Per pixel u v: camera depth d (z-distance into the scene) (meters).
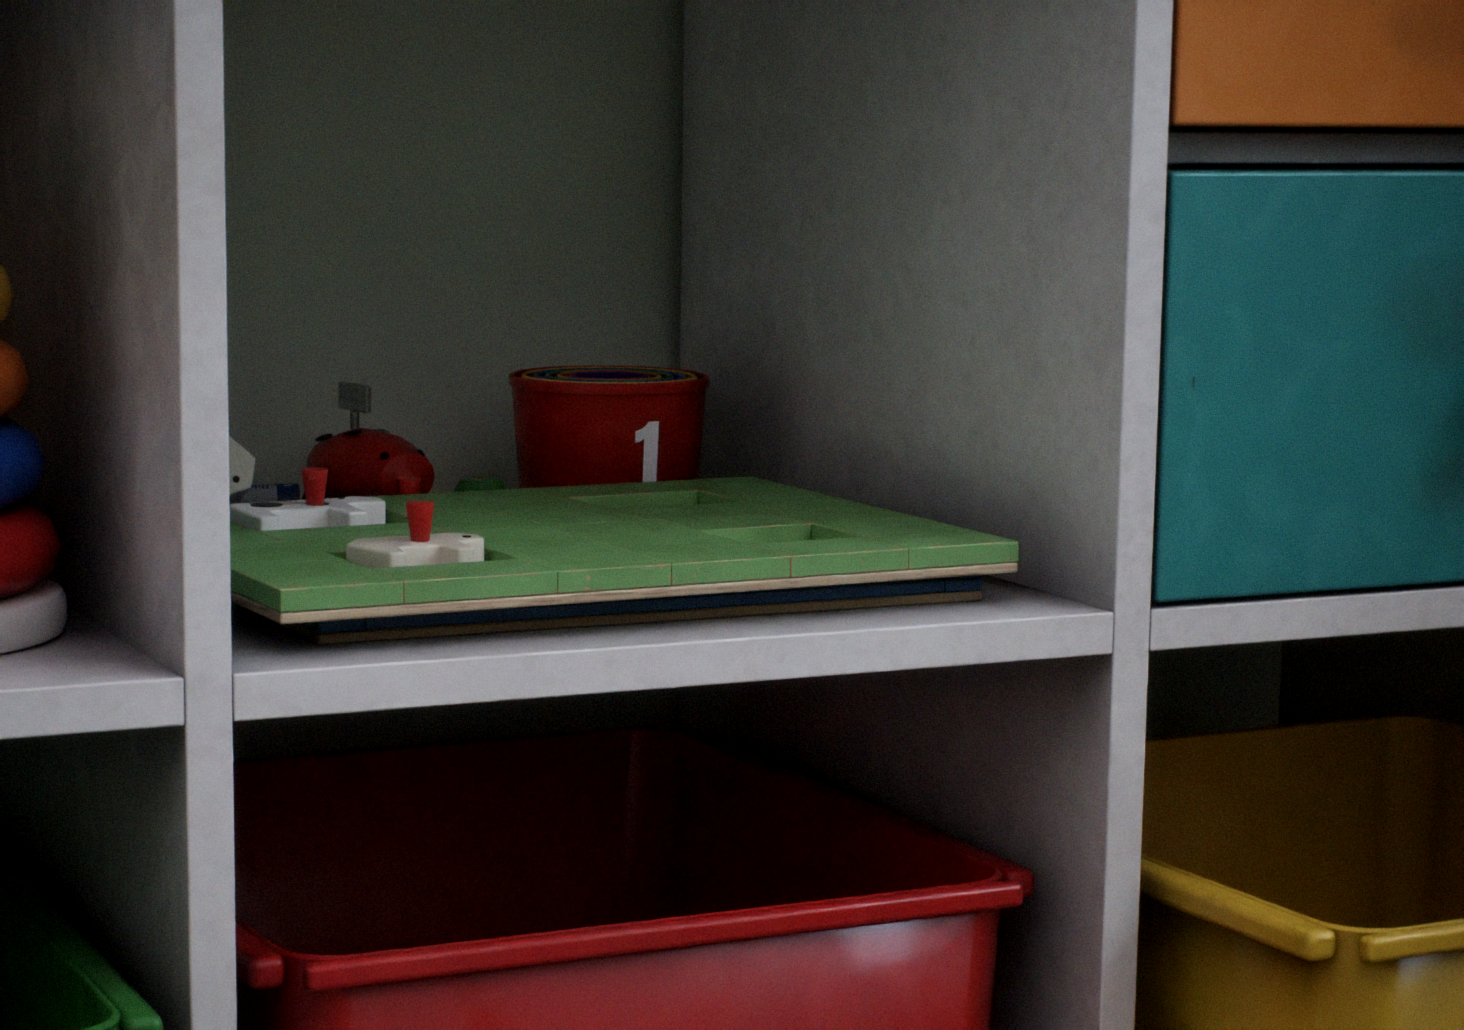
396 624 1.100
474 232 1.477
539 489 1.321
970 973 1.209
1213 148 1.186
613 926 1.134
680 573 1.125
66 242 1.128
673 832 1.474
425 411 1.481
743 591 1.139
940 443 1.288
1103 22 1.160
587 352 1.511
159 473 1.040
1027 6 1.206
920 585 1.188
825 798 1.343
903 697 1.330
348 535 1.181
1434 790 1.527
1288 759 1.503
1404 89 1.196
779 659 1.122
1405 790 1.534
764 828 1.394
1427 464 1.230
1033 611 1.178
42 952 1.115
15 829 1.259
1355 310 1.203
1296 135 1.200
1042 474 1.219
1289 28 1.170
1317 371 1.201
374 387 1.468
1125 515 1.174
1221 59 1.159
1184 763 1.475
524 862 1.459
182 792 1.040
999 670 1.257
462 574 1.093
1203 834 1.486
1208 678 1.697
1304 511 1.209
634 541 1.175
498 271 1.485
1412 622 1.240
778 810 1.382
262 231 1.433
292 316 1.446
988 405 1.252
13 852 1.264
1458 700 1.557
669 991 1.151
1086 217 1.179
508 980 1.120
